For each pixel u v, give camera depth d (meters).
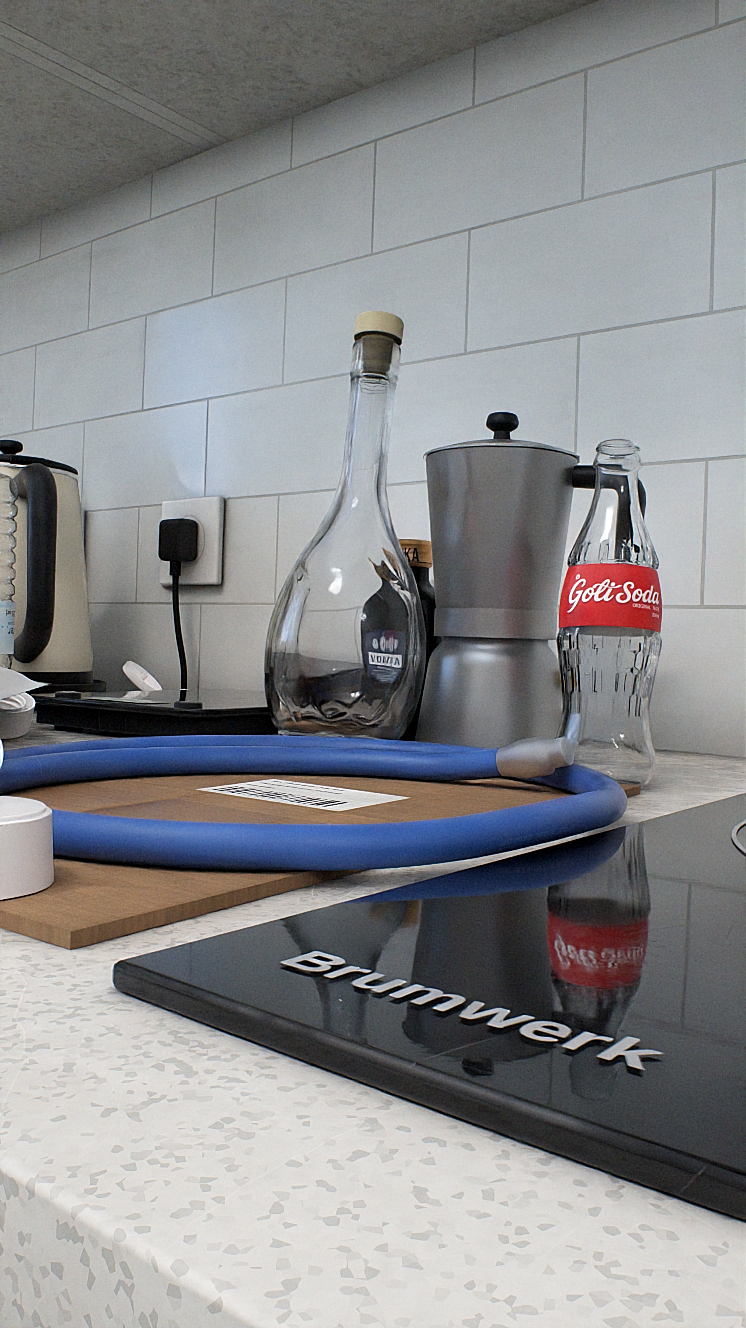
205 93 0.906
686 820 0.385
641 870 0.295
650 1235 0.119
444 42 0.815
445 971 0.198
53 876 0.263
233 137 0.987
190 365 1.027
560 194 0.771
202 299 1.017
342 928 0.225
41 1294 0.125
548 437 0.776
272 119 0.950
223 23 0.798
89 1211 0.120
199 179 1.023
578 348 0.761
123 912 0.238
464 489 0.609
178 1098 0.152
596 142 0.752
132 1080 0.157
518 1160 0.137
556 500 0.614
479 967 0.201
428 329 0.846
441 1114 0.150
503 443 0.597
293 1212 0.122
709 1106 0.141
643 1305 0.106
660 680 0.720
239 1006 0.176
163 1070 0.161
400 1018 0.172
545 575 0.617
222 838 0.280
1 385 1.241
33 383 1.198
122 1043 0.172
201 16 0.789
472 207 0.820
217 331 1.003
